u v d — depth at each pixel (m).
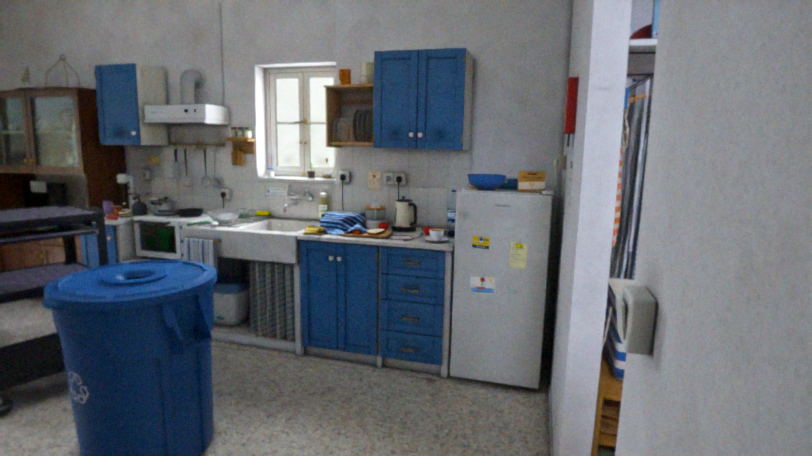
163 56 3.885
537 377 2.778
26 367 2.584
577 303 1.725
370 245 2.977
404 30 3.307
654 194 0.594
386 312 3.015
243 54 3.679
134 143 3.699
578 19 2.349
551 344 3.099
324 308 3.144
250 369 3.054
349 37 3.424
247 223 3.613
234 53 3.699
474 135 3.287
